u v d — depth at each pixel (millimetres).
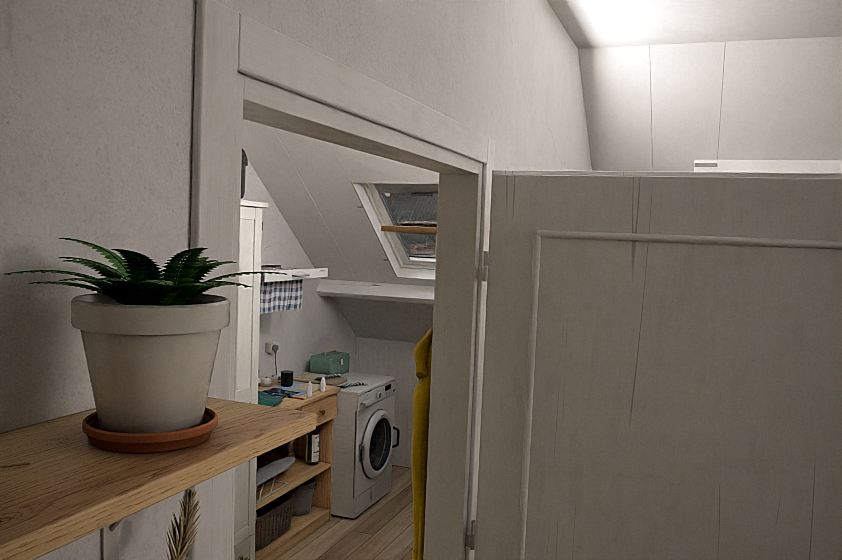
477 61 1801
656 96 3189
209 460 573
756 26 2660
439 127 1542
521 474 1836
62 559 686
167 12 776
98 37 690
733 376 1645
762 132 3189
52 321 661
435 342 1941
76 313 569
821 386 1581
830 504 1585
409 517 4740
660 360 1702
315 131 1183
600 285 1743
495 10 1920
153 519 804
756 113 3117
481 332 1932
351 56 1177
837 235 1556
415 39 1422
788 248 1592
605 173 1750
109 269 604
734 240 1623
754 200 1612
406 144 1413
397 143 1372
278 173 4388
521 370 1823
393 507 4904
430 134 1495
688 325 1675
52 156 650
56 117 651
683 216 1668
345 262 5010
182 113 809
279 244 4740
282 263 4788
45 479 507
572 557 1799
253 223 3557
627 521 1746
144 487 505
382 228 2131
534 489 1826
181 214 818
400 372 5769
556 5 2534
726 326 1646
